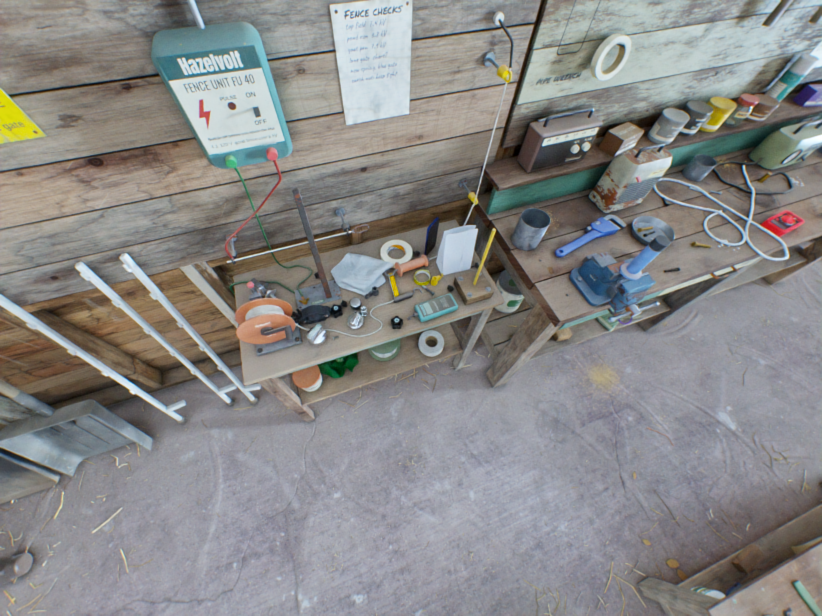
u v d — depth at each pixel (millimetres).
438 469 1598
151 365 1723
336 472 1587
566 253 1149
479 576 1385
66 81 646
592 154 1249
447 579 1379
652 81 1152
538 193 1266
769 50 1220
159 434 1669
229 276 1382
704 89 1273
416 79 871
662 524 1490
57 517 1479
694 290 1663
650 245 861
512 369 1569
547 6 832
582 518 1498
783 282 2225
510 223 1250
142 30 623
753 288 2196
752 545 1332
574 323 1224
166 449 1633
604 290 1037
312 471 1588
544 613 1323
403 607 1331
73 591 1346
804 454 1652
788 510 1524
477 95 969
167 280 1286
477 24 812
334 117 880
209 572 1382
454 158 1135
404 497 1535
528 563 1410
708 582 1288
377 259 1285
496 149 1166
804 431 1711
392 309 1180
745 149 1521
